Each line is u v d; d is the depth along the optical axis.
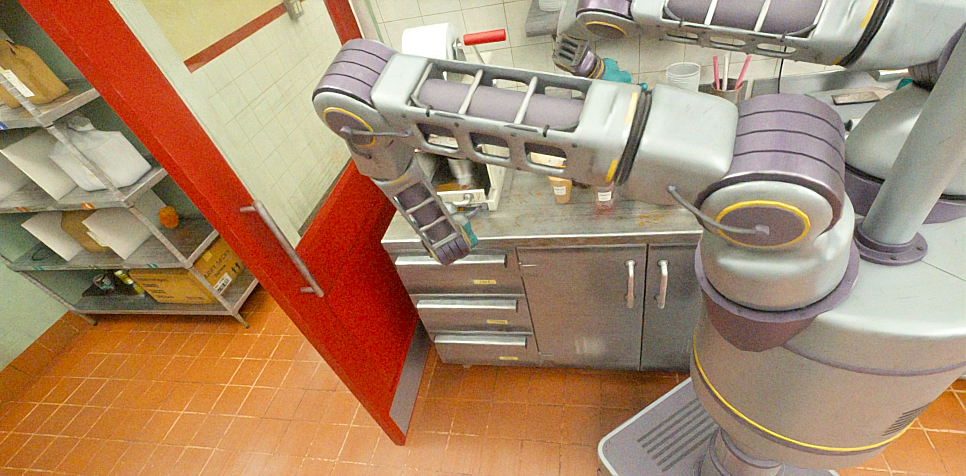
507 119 0.491
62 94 1.807
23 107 1.773
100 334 2.762
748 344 0.641
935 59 0.551
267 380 2.256
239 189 1.059
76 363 2.612
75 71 2.004
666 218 1.276
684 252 1.274
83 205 1.970
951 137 0.461
